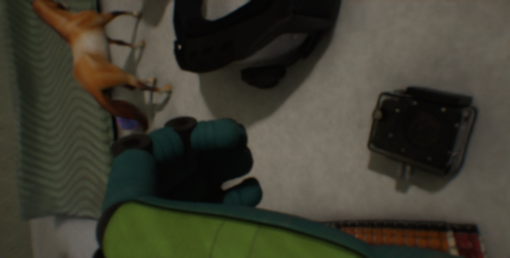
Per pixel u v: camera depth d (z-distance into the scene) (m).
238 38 0.336
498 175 0.273
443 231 0.287
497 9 0.267
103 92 0.499
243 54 0.329
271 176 0.434
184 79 0.539
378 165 0.340
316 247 0.067
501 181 0.272
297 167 0.408
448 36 0.290
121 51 0.666
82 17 0.522
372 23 0.333
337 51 0.362
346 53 0.355
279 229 0.072
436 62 0.298
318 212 0.391
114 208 0.094
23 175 0.856
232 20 0.344
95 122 0.709
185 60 0.394
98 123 0.700
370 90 0.340
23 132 0.858
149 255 0.079
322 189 0.387
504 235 0.273
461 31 0.284
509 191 0.269
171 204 0.088
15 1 0.887
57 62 0.835
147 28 0.600
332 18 0.362
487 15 0.271
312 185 0.395
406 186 0.322
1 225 1.190
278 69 0.415
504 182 0.271
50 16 0.512
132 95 0.650
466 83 0.284
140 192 0.101
